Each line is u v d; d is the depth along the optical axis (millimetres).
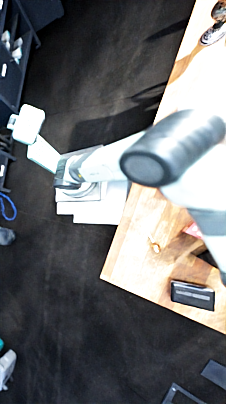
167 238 590
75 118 1595
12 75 1693
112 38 1382
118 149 317
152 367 1193
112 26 1382
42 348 1837
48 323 1786
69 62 1640
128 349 1292
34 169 1927
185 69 562
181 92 568
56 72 1739
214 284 515
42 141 635
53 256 1749
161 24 1171
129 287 666
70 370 1614
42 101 1857
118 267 693
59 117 1711
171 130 226
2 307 2290
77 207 944
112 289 1370
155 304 1183
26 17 1625
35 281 1908
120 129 1338
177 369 1105
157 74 1184
